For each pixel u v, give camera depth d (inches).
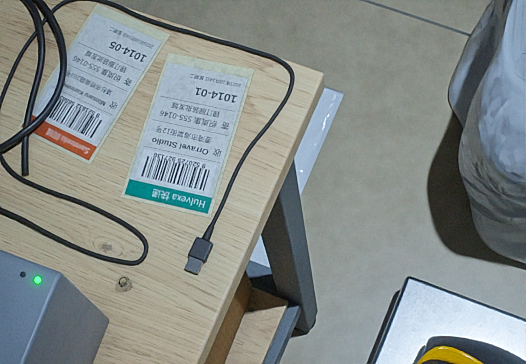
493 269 63.75
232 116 34.33
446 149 66.97
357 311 63.54
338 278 64.42
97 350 31.53
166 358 31.55
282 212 40.89
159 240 32.99
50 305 26.46
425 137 67.40
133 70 35.30
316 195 66.57
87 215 33.52
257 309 55.27
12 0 36.90
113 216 33.26
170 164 33.88
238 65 35.06
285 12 71.74
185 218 33.19
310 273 54.04
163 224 33.18
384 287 63.95
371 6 71.35
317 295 64.14
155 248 32.90
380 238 65.14
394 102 68.51
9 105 35.29
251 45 71.00
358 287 64.10
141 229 33.18
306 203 66.43
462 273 63.84
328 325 63.38
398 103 68.46
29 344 25.93
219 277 32.37
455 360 54.07
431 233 64.97
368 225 65.53
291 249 45.79
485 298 63.12
